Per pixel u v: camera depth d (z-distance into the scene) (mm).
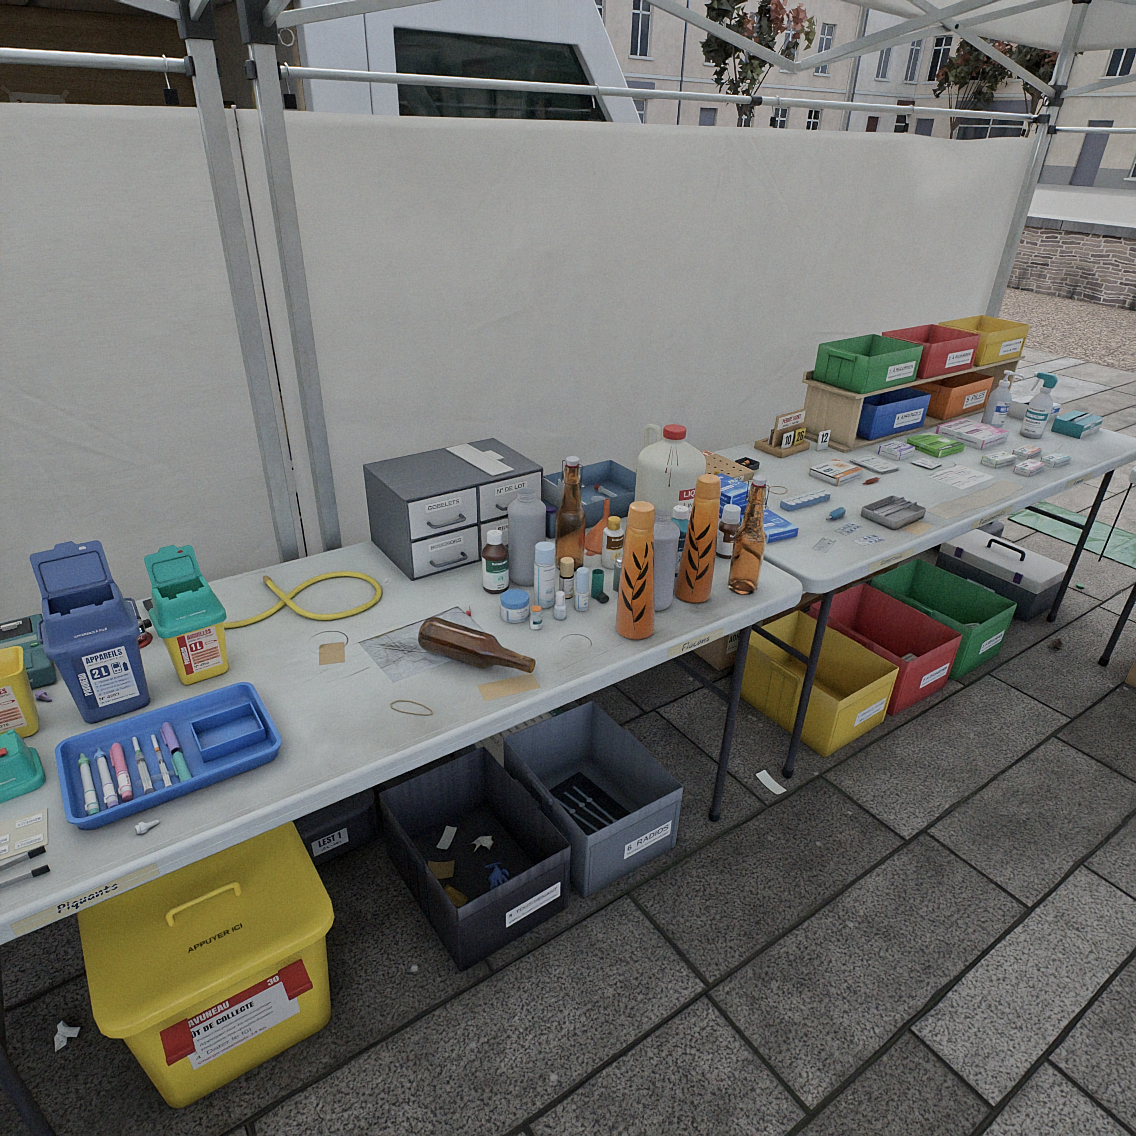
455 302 1937
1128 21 2720
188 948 1393
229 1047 1467
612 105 3074
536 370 2162
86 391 1577
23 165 1361
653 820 1934
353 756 1281
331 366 1816
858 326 2894
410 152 1737
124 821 1150
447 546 1790
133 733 1304
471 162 1821
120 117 1412
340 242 1719
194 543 1839
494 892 1677
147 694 1367
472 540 1825
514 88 1794
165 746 1284
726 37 1995
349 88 2519
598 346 2253
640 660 1551
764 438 2870
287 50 2644
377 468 1824
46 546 1653
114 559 1746
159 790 1163
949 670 2639
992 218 3115
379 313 1837
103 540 1715
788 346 2729
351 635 1583
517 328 2070
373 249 1768
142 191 1484
